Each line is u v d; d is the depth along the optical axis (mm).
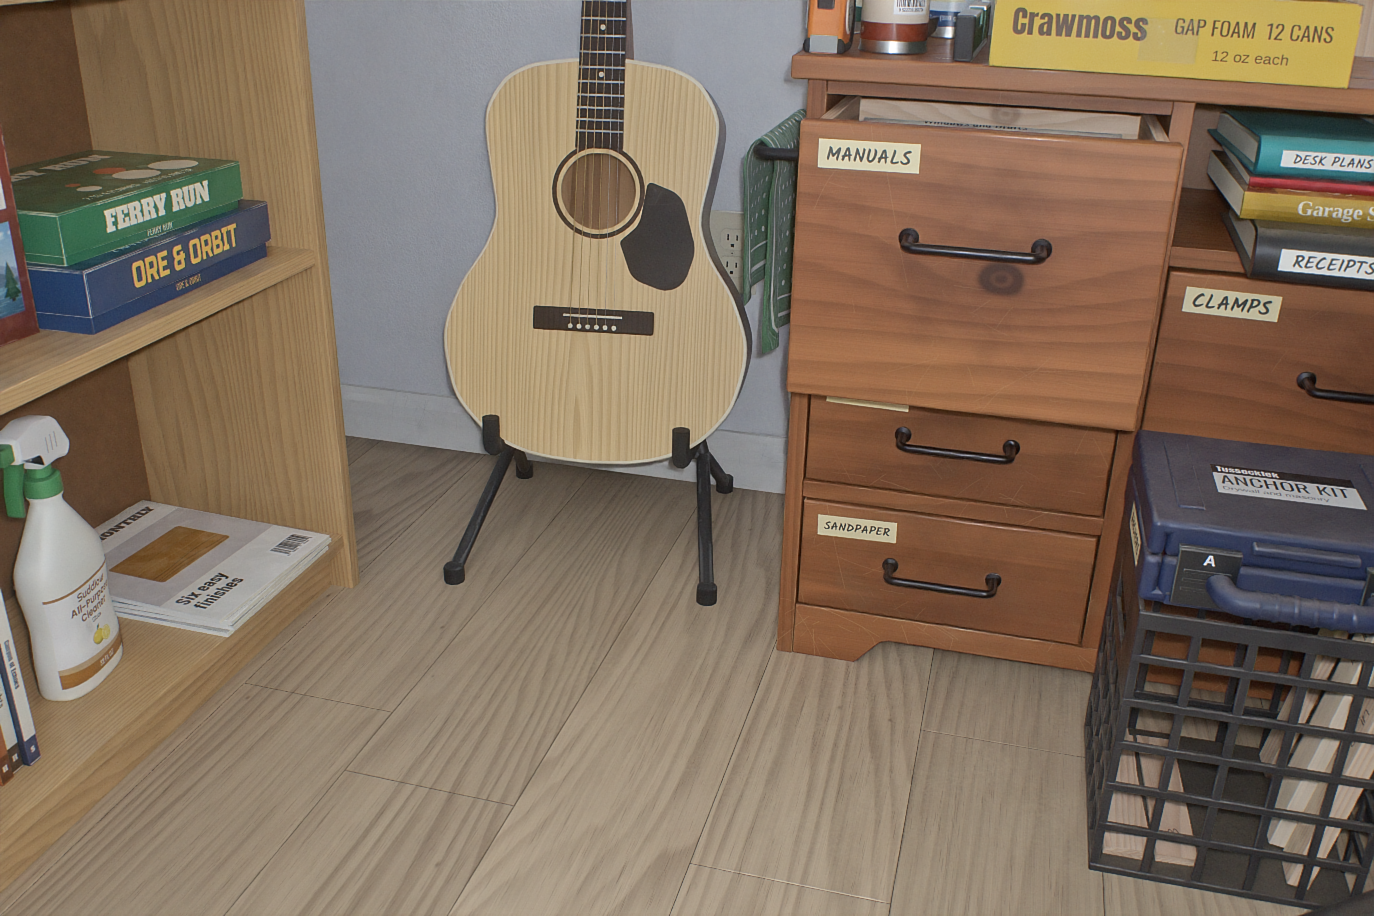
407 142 1760
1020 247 1025
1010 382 1072
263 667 1366
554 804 1168
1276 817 1028
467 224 1785
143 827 1122
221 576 1358
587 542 1654
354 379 1939
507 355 1533
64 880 1057
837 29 1145
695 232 1478
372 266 1853
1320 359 1138
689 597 1527
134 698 1180
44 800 1046
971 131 1001
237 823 1131
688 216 1475
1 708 1044
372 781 1192
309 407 1440
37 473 1116
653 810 1163
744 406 1780
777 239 1302
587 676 1365
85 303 1059
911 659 1409
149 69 1325
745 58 1590
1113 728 1058
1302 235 1010
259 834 1119
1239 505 1002
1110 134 1200
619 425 1532
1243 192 1049
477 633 1441
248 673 1355
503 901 1051
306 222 1346
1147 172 976
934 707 1324
